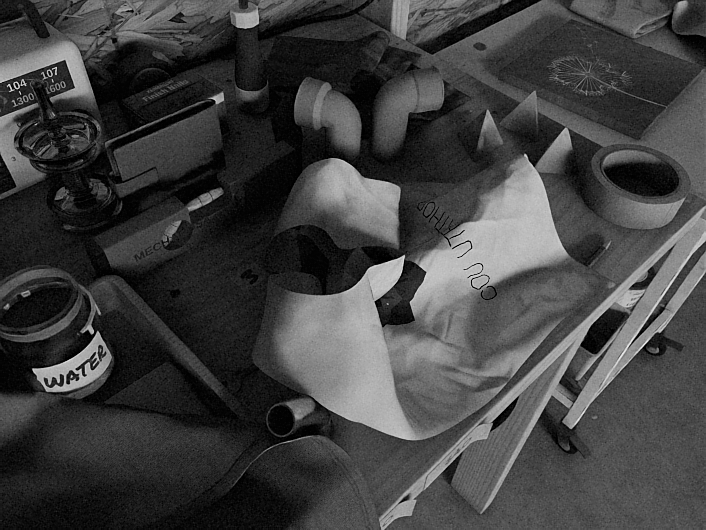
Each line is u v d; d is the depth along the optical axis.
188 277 0.563
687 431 1.469
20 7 0.548
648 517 1.329
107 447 0.429
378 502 0.431
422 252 0.539
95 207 0.588
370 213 0.566
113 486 0.417
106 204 0.591
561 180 0.676
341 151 0.654
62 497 0.411
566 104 0.977
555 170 0.682
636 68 1.039
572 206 0.648
